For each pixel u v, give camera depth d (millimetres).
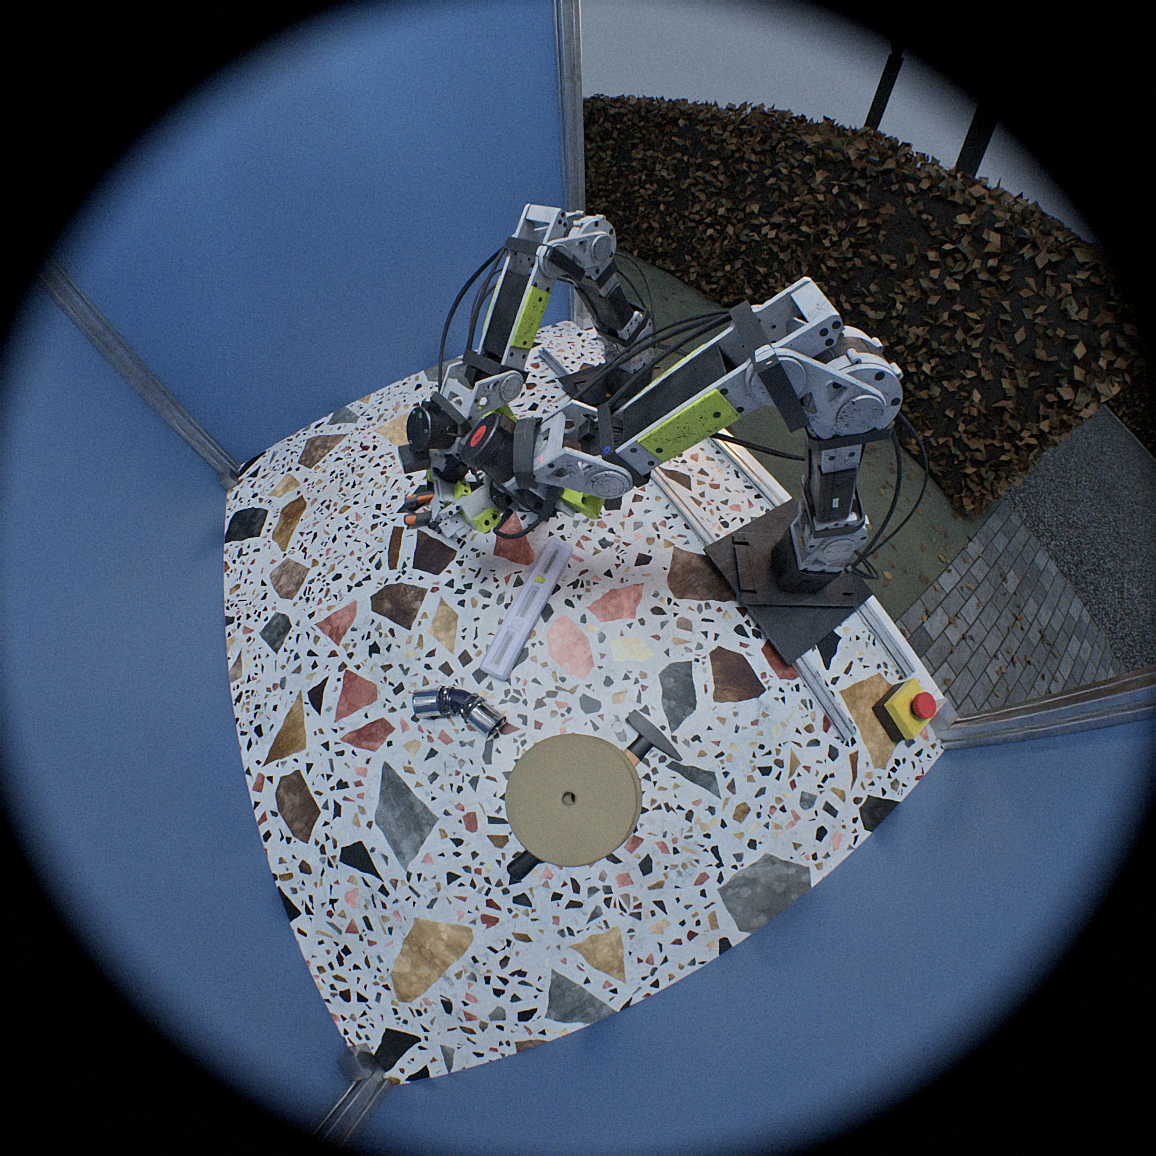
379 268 630
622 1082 209
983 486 1513
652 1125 149
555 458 344
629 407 355
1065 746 236
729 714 508
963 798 322
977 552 1606
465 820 456
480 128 474
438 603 601
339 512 696
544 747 452
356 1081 242
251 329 574
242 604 611
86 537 320
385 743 503
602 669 546
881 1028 144
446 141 472
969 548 1619
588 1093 206
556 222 359
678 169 2117
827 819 429
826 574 489
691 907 393
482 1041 308
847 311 1773
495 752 498
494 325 462
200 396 603
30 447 237
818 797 444
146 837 252
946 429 1604
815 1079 133
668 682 534
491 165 548
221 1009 196
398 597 608
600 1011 331
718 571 609
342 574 632
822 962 252
